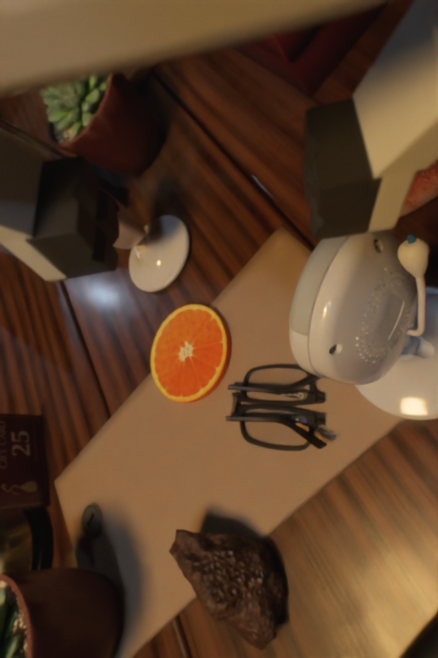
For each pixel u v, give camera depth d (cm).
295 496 23.9
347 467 22.6
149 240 33.8
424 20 5.7
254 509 25.2
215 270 31.8
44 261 7.9
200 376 29.3
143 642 27.7
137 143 36.7
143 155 38.1
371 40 28.4
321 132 6.9
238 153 33.3
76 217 7.2
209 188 34.4
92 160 37.4
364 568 21.0
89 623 26.0
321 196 6.6
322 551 22.4
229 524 25.9
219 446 27.7
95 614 26.6
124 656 28.3
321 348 13.7
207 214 33.8
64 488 36.0
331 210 7.0
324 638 21.4
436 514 19.8
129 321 36.4
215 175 34.3
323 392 24.3
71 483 35.7
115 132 34.7
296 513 23.7
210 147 35.5
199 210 34.5
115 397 35.1
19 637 23.6
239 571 22.4
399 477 21.0
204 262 32.7
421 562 19.7
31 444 38.3
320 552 22.4
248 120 33.5
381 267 13.8
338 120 6.9
